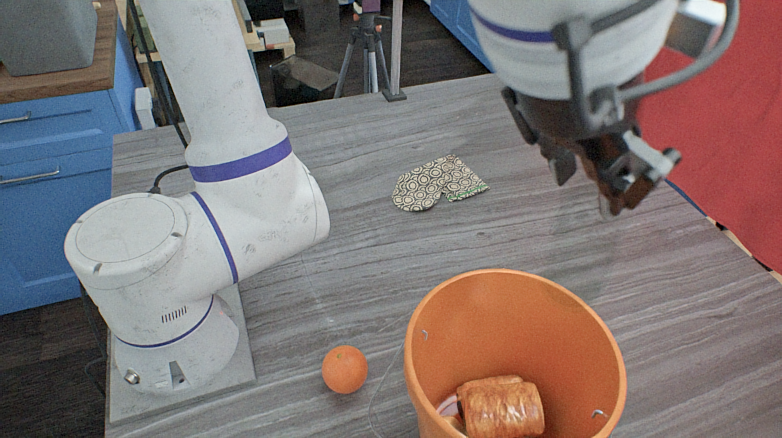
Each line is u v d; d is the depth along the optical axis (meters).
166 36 0.673
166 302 0.714
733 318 0.998
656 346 0.945
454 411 0.836
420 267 1.063
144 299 0.689
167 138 1.354
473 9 0.250
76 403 1.717
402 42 3.773
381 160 1.319
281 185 0.768
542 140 0.380
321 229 0.829
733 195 1.141
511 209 1.202
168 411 0.823
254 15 3.248
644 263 1.094
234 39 0.707
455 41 3.819
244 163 0.727
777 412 0.860
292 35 3.791
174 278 0.703
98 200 1.748
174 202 0.738
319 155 1.325
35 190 1.644
